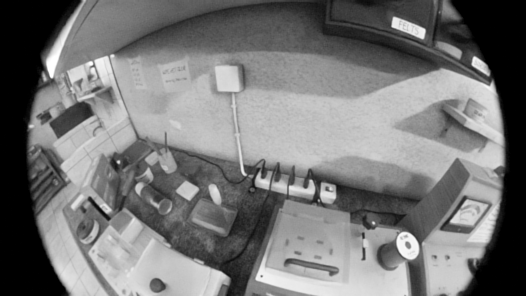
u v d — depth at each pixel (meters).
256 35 0.305
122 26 0.184
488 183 0.116
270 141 0.488
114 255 0.261
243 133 0.502
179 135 0.619
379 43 0.207
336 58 0.286
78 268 0.598
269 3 0.246
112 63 0.475
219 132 0.533
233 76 0.360
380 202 0.432
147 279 0.181
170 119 0.576
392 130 0.331
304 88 0.355
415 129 0.301
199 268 0.214
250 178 0.533
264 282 0.216
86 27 0.104
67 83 0.758
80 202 0.372
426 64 0.205
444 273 0.156
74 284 0.474
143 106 0.585
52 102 1.032
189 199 0.447
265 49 0.322
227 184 0.511
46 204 0.935
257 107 0.428
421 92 0.245
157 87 0.490
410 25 0.106
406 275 0.185
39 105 0.807
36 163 0.829
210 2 0.209
